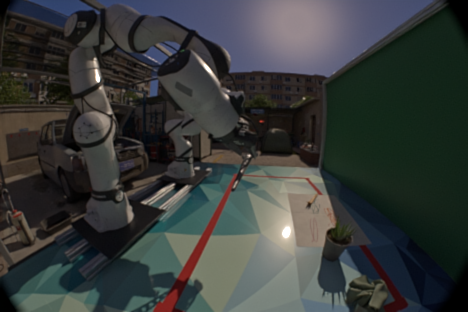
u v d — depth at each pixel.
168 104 4.392
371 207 0.491
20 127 1.498
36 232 0.567
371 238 0.309
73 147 1.666
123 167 1.883
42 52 0.761
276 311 0.176
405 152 0.325
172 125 0.847
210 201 0.681
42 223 0.681
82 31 0.172
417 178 0.253
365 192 0.578
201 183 0.910
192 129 0.873
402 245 0.213
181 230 0.452
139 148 2.397
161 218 0.508
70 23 0.136
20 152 1.546
